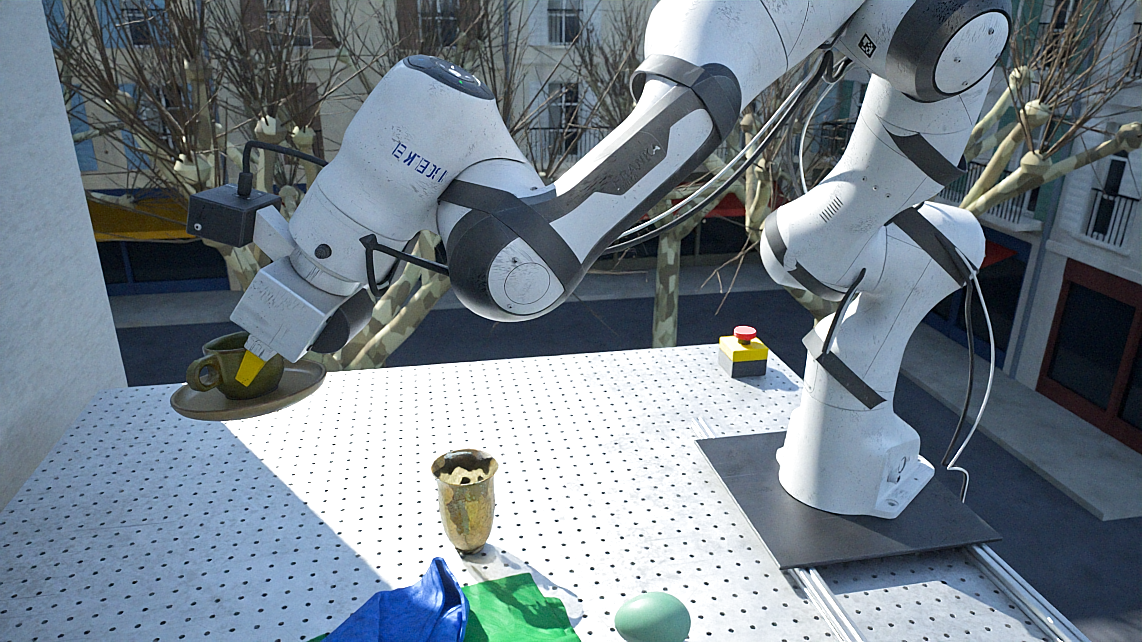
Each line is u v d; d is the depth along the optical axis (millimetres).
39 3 1445
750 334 1415
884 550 929
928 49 606
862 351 930
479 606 867
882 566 942
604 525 1012
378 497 1065
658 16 608
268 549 961
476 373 1433
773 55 600
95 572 920
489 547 968
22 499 1053
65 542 969
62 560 938
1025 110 7470
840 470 986
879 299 932
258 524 1007
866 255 881
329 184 592
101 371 1614
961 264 889
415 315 8178
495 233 547
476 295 567
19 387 1290
